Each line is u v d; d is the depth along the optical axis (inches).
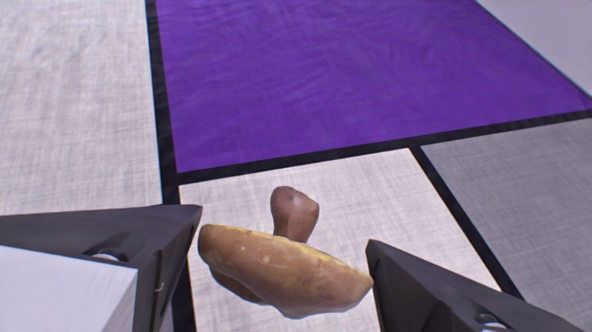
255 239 3.68
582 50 20.26
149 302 2.91
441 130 16.87
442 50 21.55
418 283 3.44
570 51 20.88
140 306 2.49
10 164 13.03
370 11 23.72
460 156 15.89
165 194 12.94
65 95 15.59
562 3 20.90
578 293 12.25
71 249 2.44
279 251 3.64
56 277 2.02
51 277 2.02
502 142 16.80
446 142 16.37
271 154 14.73
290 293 3.84
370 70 19.37
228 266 3.86
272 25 21.21
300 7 23.01
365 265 12.04
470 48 22.07
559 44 21.42
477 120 17.65
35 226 2.73
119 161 13.65
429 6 25.19
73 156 13.56
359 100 17.62
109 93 15.97
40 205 12.12
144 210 3.90
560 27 21.22
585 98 19.95
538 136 17.38
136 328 2.52
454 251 12.76
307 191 13.73
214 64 18.18
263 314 10.66
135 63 17.52
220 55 18.72
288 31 20.98
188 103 16.13
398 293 3.80
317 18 22.34
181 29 19.87
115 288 2.05
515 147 16.68
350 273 3.86
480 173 15.36
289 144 15.20
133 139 14.42
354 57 20.01
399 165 15.13
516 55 22.15
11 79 15.85
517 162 16.05
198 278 11.13
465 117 17.69
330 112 16.81
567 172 16.00
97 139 14.22
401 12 24.13
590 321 11.66
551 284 12.35
